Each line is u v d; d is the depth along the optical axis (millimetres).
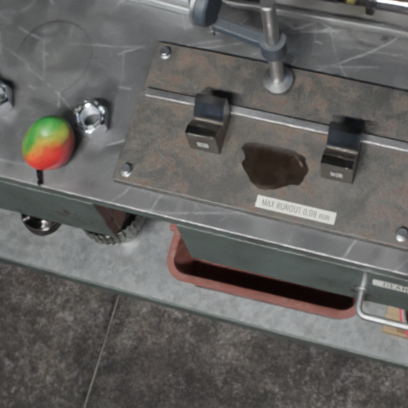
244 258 1355
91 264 1940
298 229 1201
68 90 1326
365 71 1269
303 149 1225
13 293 2195
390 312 1794
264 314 1848
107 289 1940
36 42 1365
